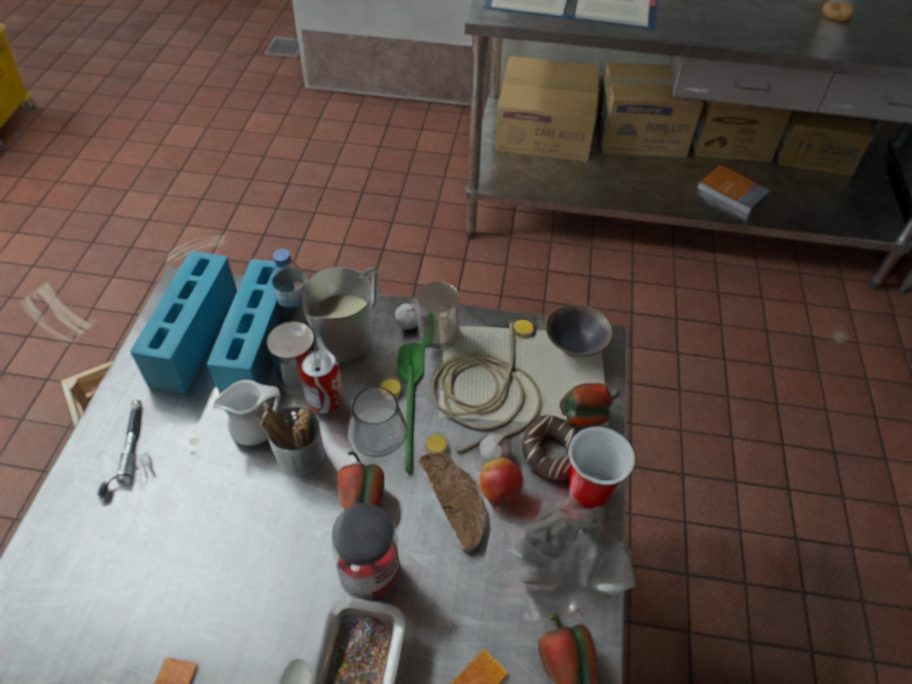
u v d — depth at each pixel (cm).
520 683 102.1
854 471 227.0
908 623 197.4
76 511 117.1
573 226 296.0
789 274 281.2
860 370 252.3
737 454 230.1
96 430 126.7
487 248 286.9
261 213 297.3
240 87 354.9
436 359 138.1
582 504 118.1
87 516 116.6
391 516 117.7
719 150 284.9
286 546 114.1
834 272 282.4
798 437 234.5
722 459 228.8
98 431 126.6
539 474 123.1
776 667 189.6
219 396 119.8
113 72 361.4
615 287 275.0
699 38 216.1
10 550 112.7
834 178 281.0
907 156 291.0
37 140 325.3
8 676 101.2
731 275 280.2
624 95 271.1
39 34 383.4
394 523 117.0
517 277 277.2
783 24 222.7
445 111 345.6
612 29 218.3
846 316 268.1
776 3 231.2
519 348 140.1
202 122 336.1
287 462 118.5
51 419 233.1
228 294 142.8
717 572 205.6
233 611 107.6
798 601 200.7
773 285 277.3
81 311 262.2
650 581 203.6
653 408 240.5
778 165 285.4
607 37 215.7
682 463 228.0
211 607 107.9
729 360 254.3
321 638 99.2
